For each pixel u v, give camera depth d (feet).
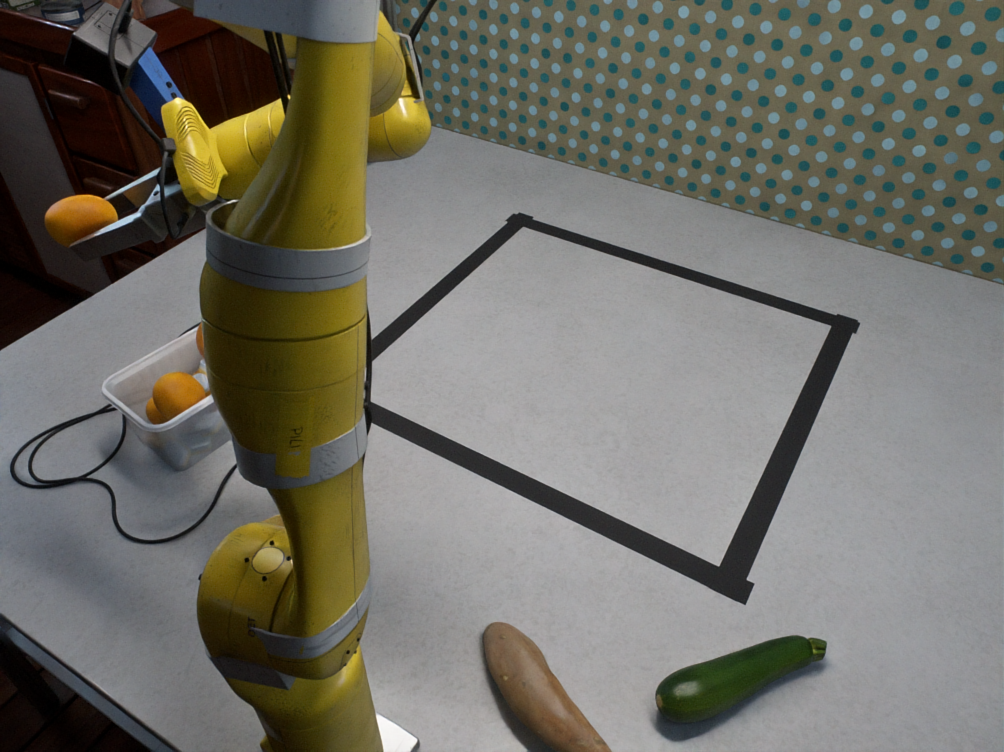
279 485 1.459
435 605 2.891
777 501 3.265
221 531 3.133
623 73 4.905
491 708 2.604
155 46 5.556
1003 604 2.910
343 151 1.240
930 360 3.948
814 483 3.340
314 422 1.426
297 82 1.166
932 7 3.858
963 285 4.437
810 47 4.253
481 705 2.612
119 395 3.359
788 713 2.599
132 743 4.838
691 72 4.675
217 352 1.367
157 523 3.160
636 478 3.354
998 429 3.588
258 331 1.315
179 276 4.450
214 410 3.315
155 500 3.248
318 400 1.408
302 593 1.581
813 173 4.644
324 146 1.206
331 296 1.336
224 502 3.242
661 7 4.546
